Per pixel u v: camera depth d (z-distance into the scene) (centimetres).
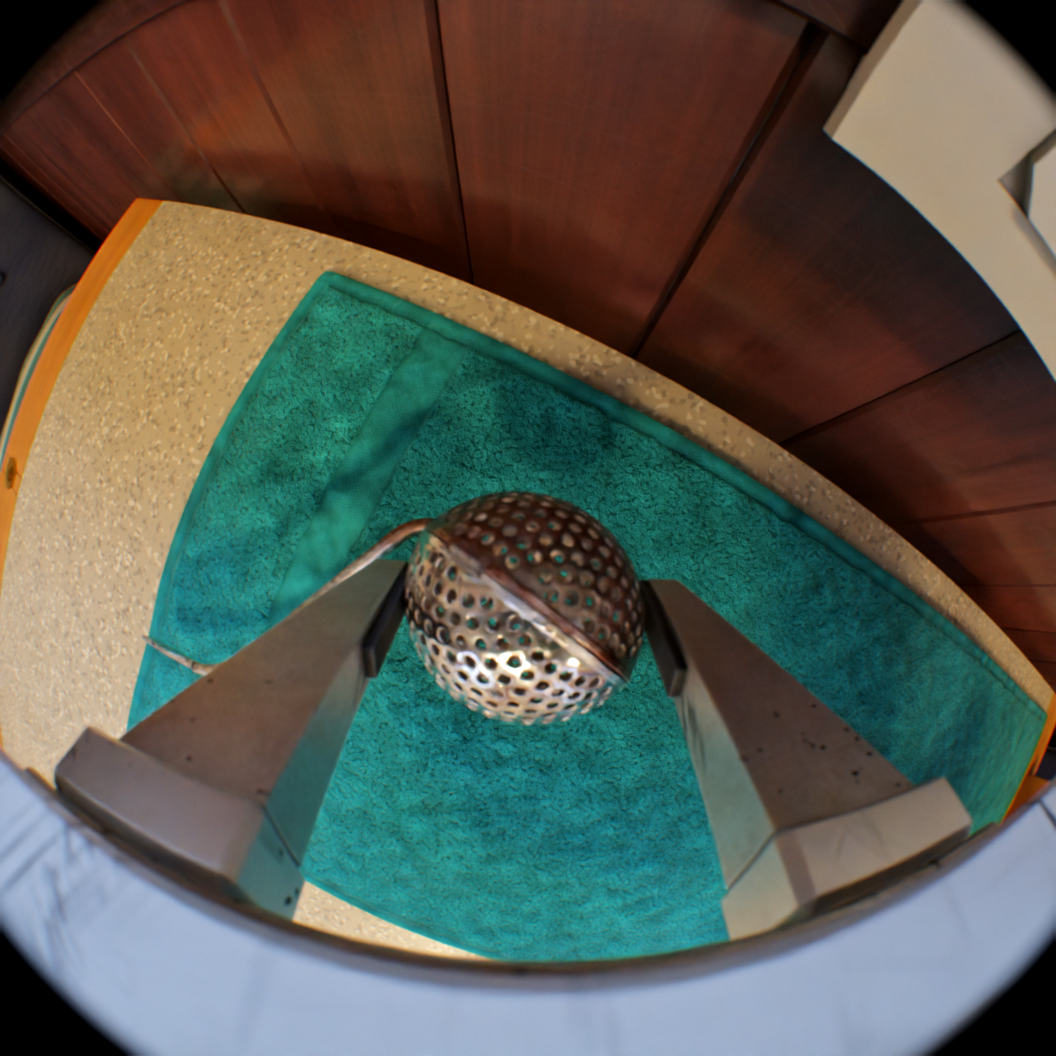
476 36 6.9
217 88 9.4
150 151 14.4
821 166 6.8
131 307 16.4
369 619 7.5
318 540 15.4
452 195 14.7
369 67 8.6
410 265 16.8
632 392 16.6
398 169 13.9
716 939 14.3
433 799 14.8
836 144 6.0
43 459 15.5
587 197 12.2
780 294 11.9
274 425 15.7
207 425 16.0
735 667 6.8
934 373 10.3
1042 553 11.6
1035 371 6.5
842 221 7.9
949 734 15.5
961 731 15.5
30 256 25.5
